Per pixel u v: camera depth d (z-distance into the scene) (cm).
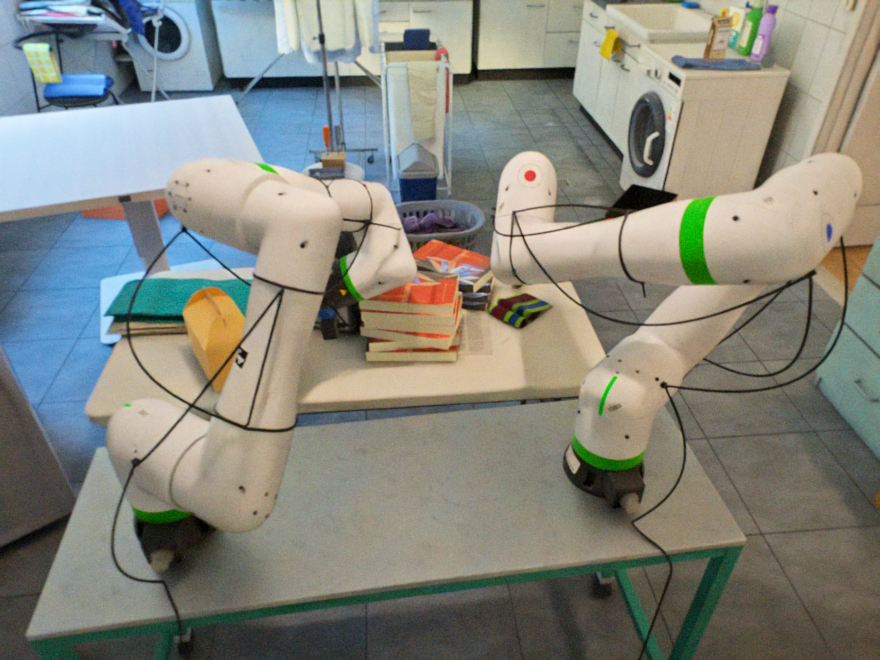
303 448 131.0
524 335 164.9
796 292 317.7
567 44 582.8
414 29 395.5
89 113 290.3
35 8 405.4
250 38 546.3
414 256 174.9
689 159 342.8
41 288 315.6
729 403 253.9
